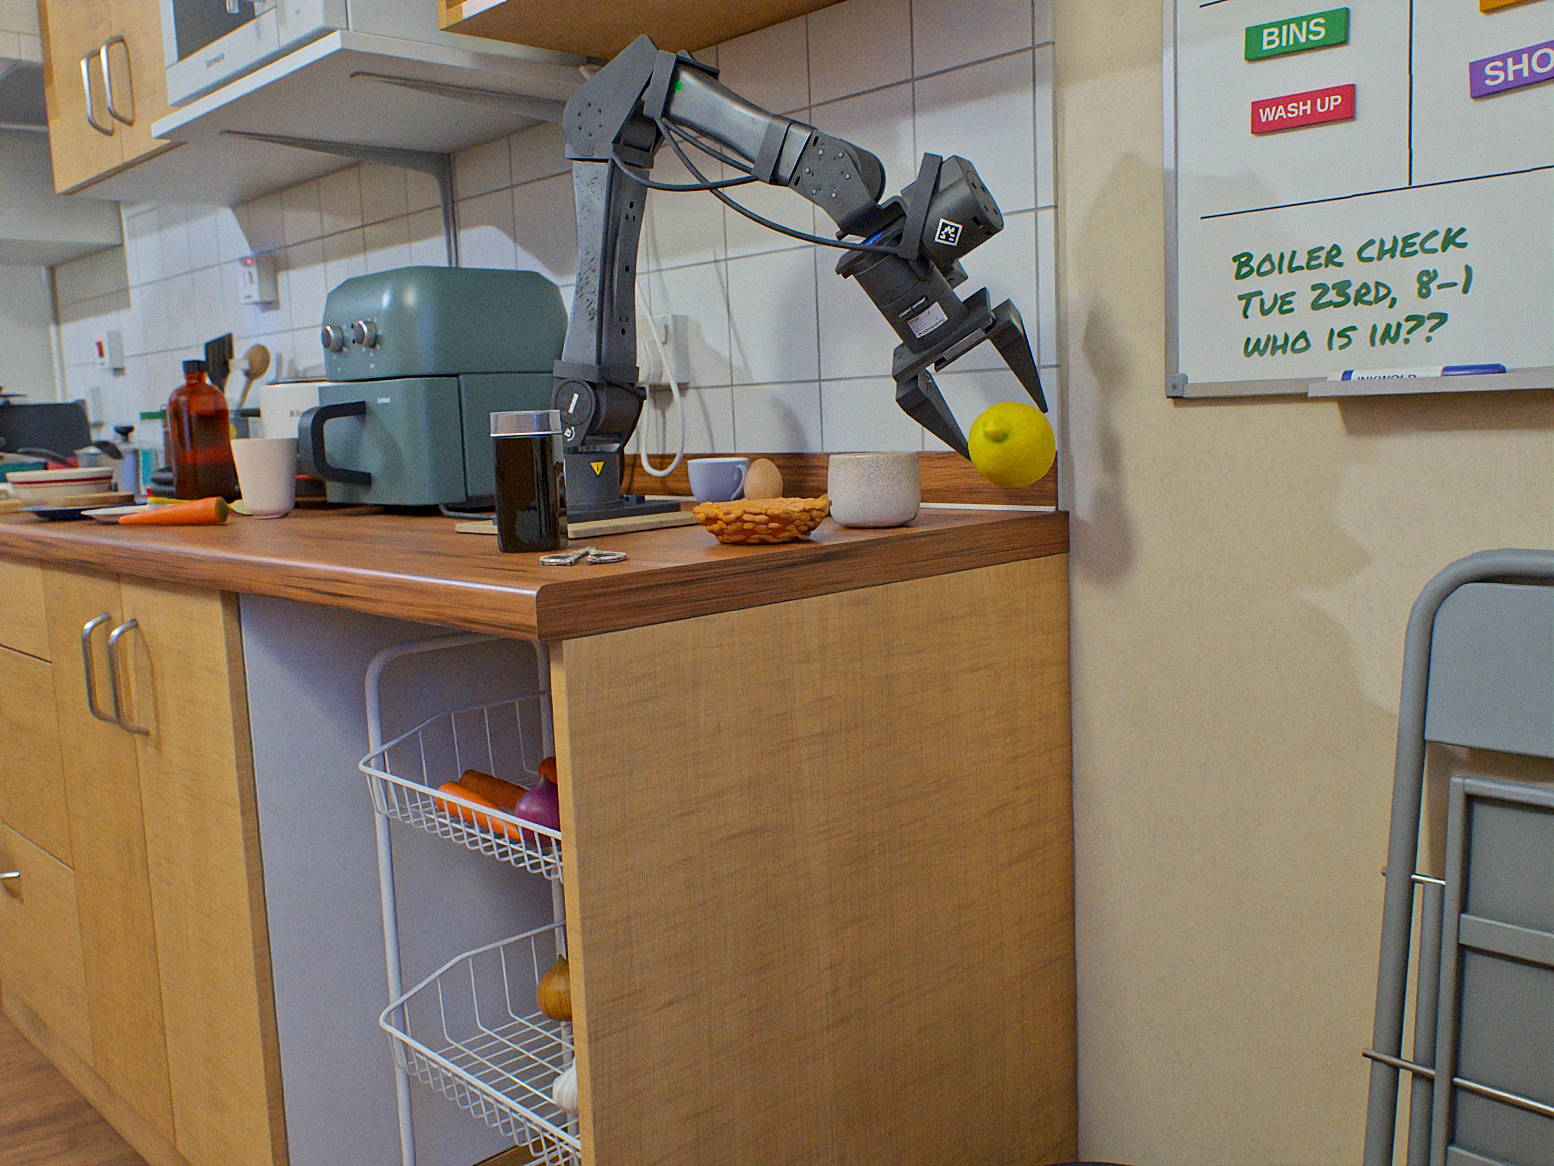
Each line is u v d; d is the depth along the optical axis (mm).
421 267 1636
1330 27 1095
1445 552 1093
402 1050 1398
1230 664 1240
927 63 1402
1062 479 1349
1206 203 1195
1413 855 1088
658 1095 1032
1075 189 1301
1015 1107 1346
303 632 1447
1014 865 1321
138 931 1699
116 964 1781
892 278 1184
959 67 1374
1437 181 1056
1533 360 1021
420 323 1612
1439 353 1069
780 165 1213
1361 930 1180
